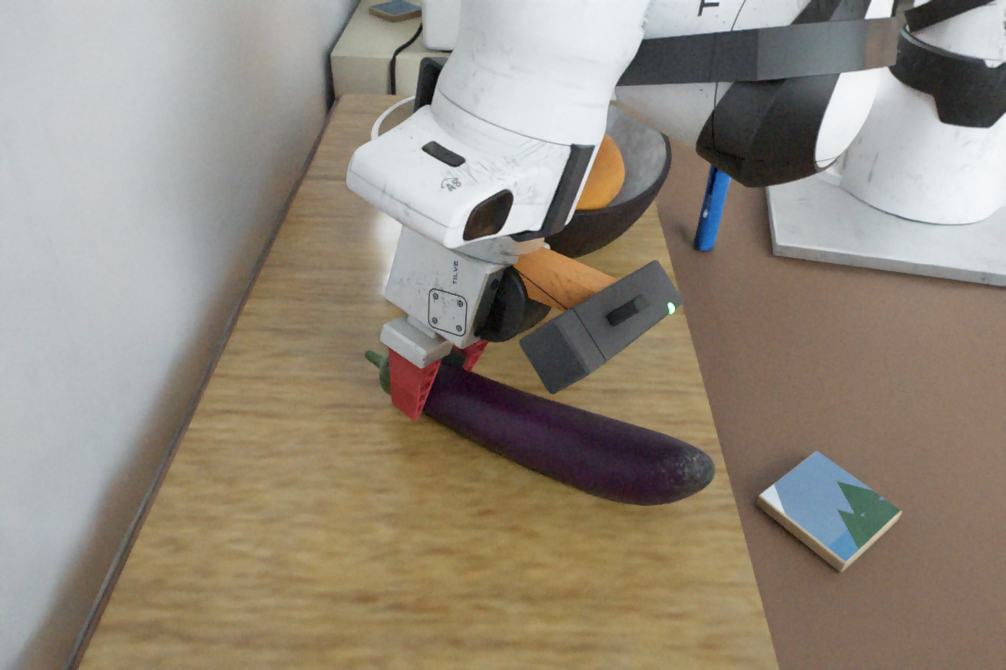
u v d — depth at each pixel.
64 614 0.427
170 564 0.397
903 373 0.529
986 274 0.610
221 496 0.432
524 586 0.392
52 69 0.398
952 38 0.591
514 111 0.339
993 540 0.422
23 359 0.383
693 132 0.381
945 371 0.532
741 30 0.328
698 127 0.375
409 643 0.367
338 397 0.496
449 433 0.474
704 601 0.388
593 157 0.376
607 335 0.355
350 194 0.703
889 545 0.418
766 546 0.416
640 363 0.530
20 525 0.385
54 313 0.409
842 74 0.335
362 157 0.336
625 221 0.554
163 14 0.524
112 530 0.479
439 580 0.394
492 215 0.344
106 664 0.354
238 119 0.679
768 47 0.324
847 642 0.373
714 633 0.374
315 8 0.931
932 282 0.617
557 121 0.343
